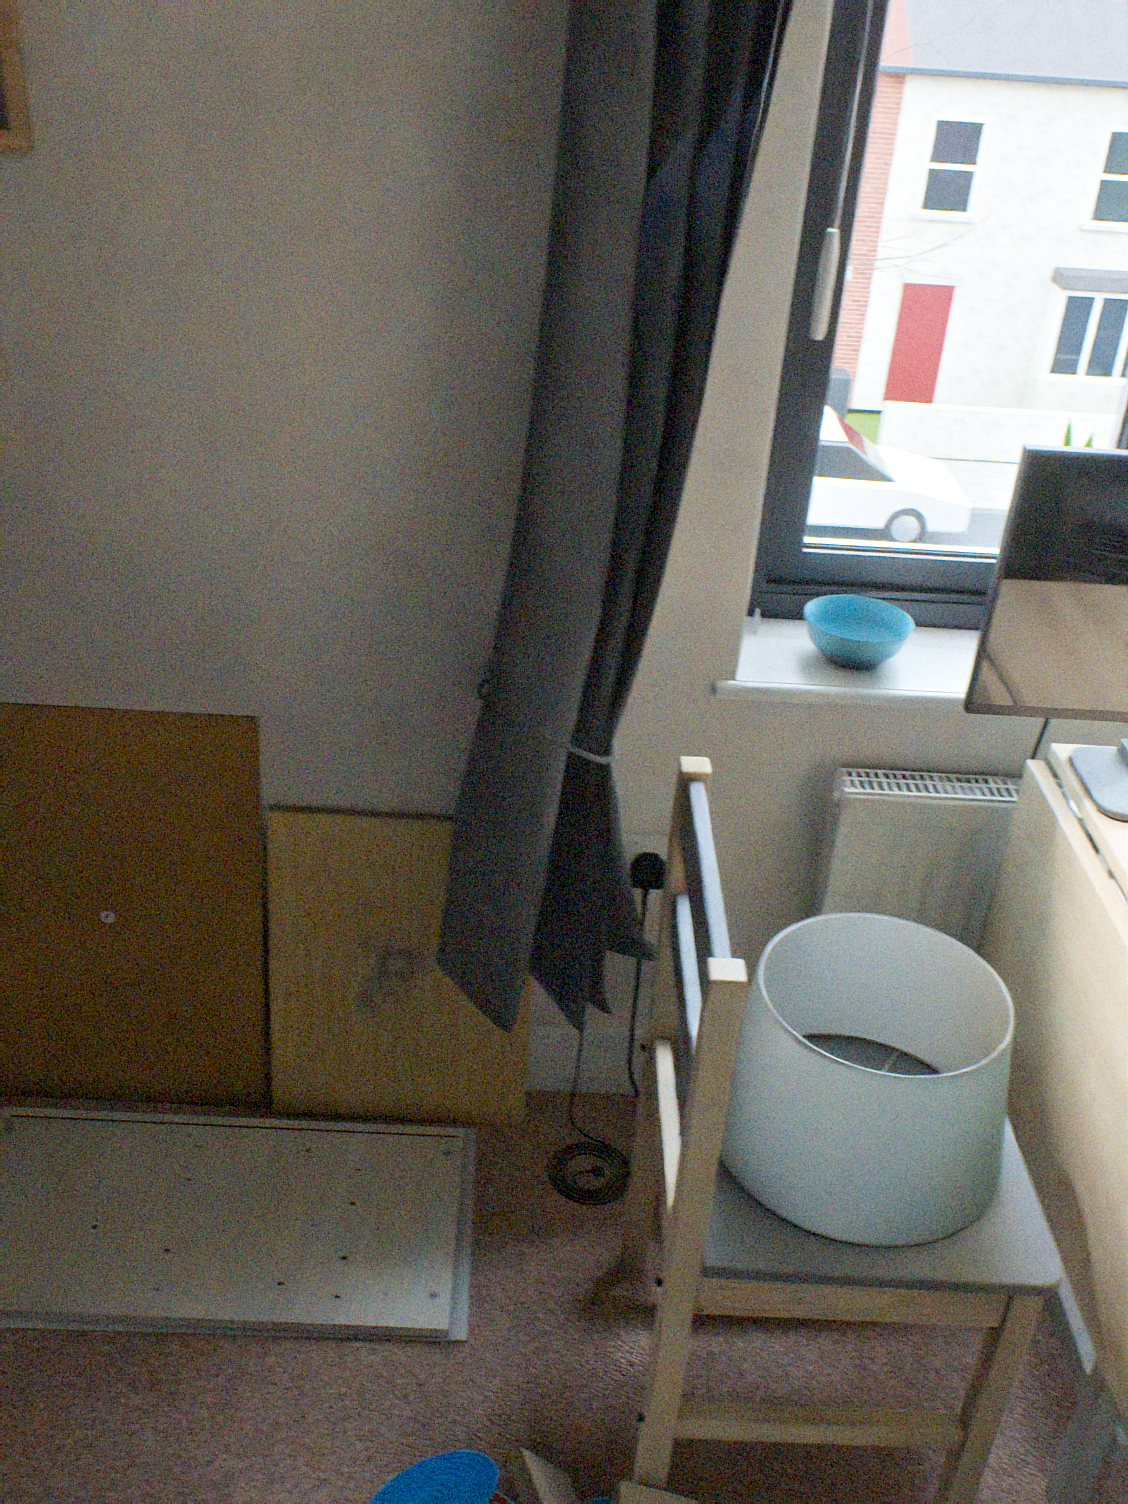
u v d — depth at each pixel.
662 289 1.567
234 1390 1.824
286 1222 2.033
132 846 2.067
